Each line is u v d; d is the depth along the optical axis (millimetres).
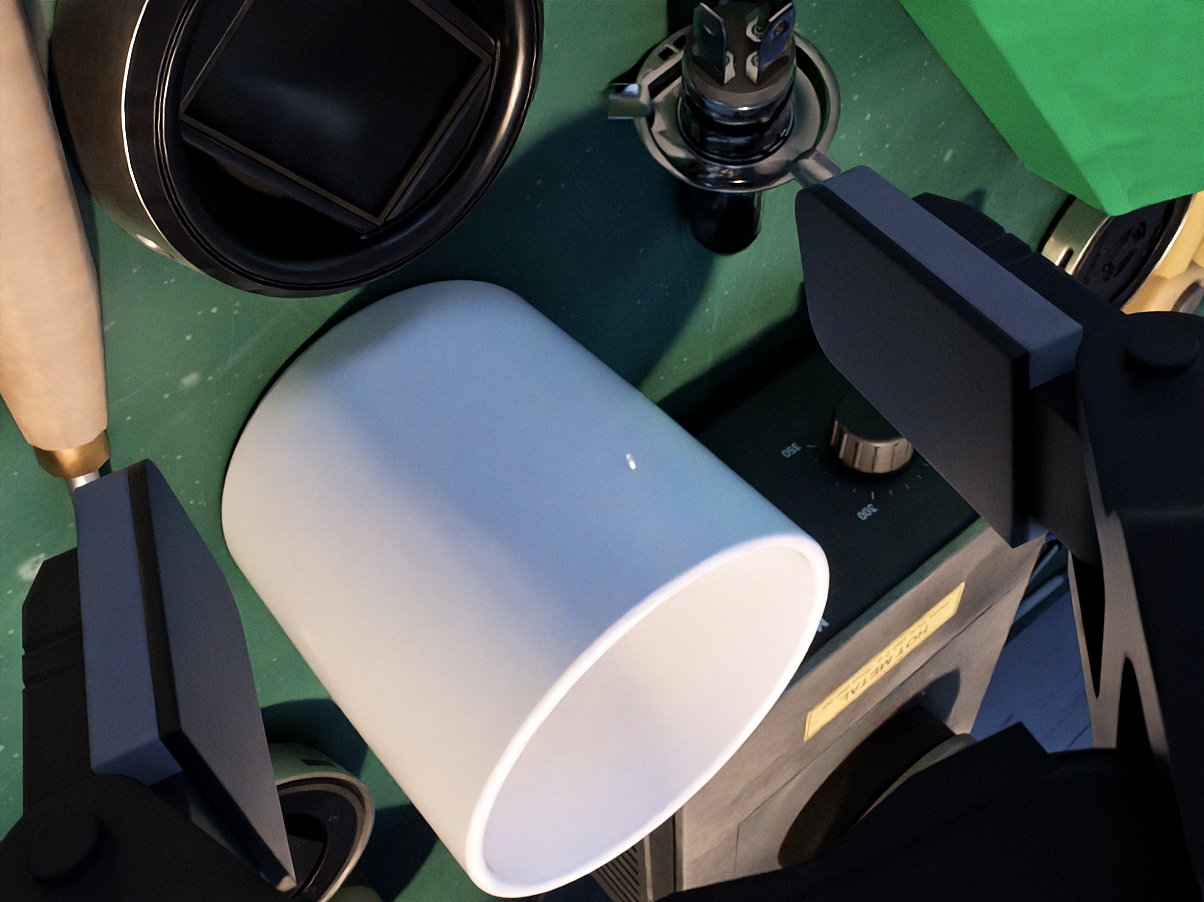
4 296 178
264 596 253
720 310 340
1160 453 86
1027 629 823
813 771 351
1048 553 706
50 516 230
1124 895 65
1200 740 64
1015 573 369
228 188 207
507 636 204
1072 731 774
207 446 245
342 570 225
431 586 213
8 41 158
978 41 288
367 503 225
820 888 69
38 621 106
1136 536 75
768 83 236
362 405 234
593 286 297
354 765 356
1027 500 109
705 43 230
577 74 252
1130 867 66
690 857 322
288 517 236
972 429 110
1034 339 99
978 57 303
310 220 219
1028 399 102
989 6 264
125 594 100
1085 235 439
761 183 249
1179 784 63
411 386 234
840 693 322
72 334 188
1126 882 66
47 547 234
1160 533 75
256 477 243
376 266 221
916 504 330
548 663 199
